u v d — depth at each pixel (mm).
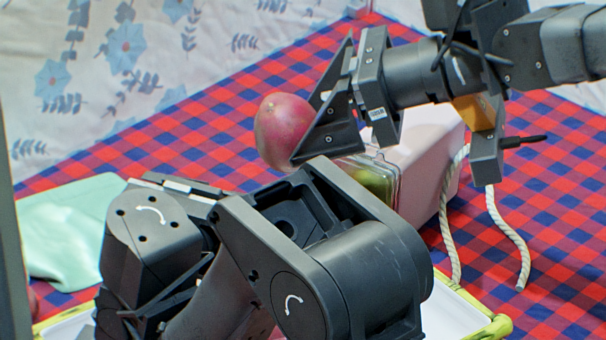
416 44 1333
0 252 388
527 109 1820
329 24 1959
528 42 1246
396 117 1366
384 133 1334
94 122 1700
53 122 1650
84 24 1620
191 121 1764
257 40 1859
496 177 1338
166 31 1724
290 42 1912
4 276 393
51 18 1580
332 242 901
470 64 1310
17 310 402
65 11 1591
